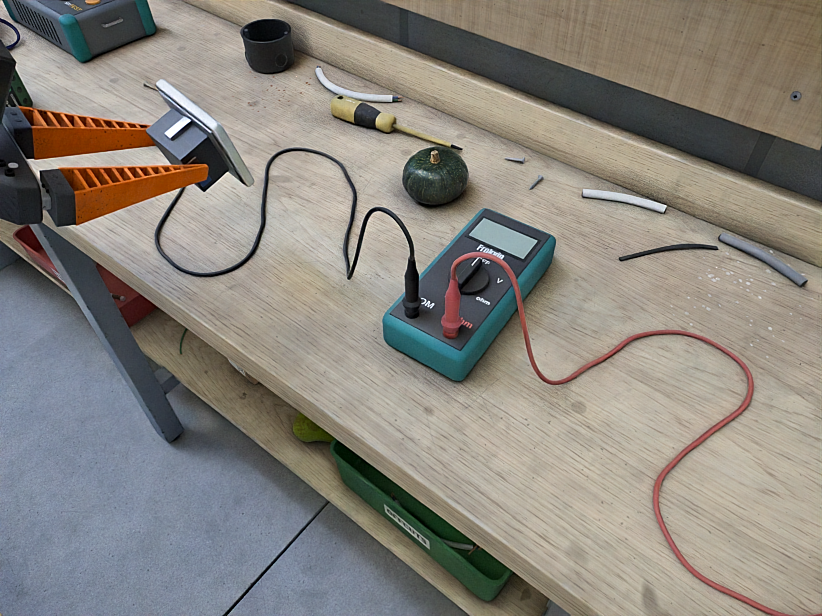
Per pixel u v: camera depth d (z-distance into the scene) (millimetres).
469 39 773
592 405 548
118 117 844
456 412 545
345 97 826
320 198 733
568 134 742
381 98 857
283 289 640
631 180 726
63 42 933
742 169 660
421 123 830
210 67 927
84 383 1596
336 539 1332
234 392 1335
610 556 465
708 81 586
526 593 1069
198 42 975
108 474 1435
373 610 1242
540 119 754
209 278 651
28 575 1295
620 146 708
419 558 1107
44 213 734
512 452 520
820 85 533
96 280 1095
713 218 691
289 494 1398
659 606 443
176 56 948
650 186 715
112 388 1585
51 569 1302
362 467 1213
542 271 631
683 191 694
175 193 741
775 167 637
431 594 1260
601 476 506
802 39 522
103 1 924
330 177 758
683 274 648
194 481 1421
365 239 687
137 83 899
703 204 688
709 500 492
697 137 669
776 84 553
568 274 650
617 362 578
